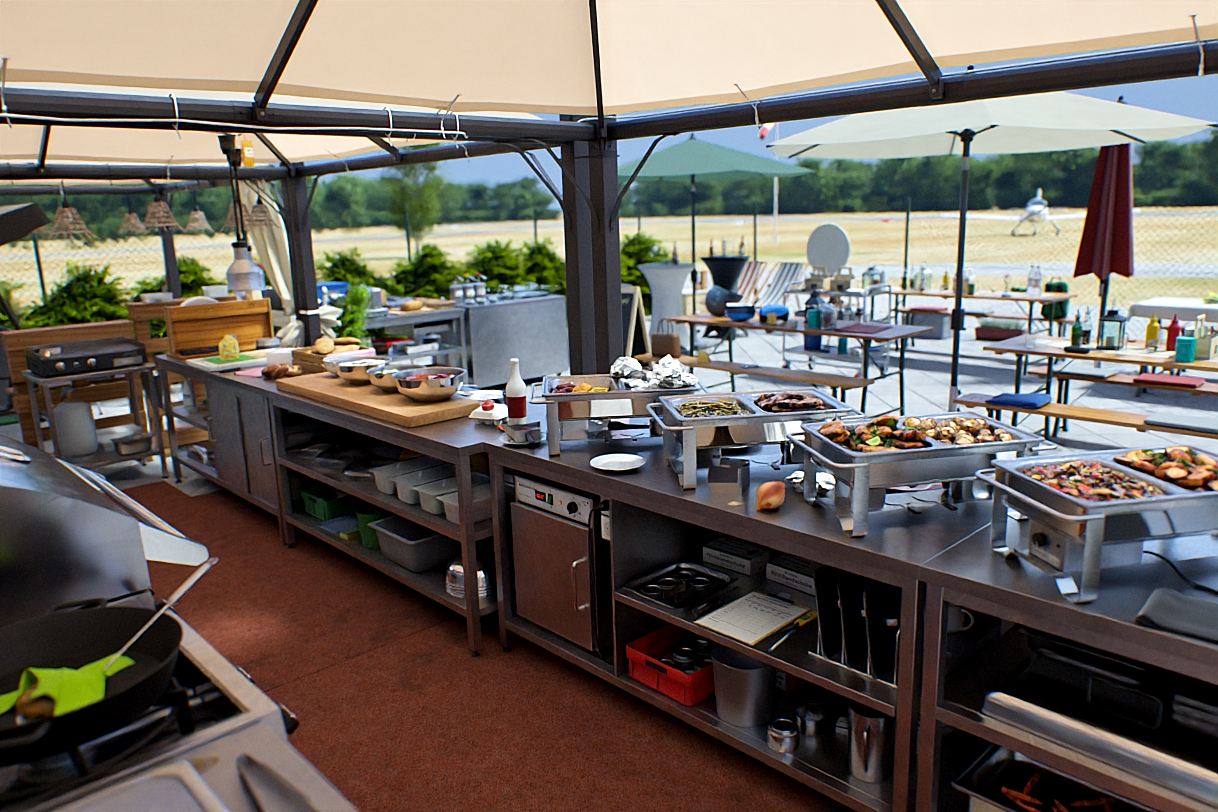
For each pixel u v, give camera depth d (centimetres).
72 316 884.8
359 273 1100.4
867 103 278.1
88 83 233.0
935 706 216.2
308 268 611.1
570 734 297.7
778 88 293.0
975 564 210.7
